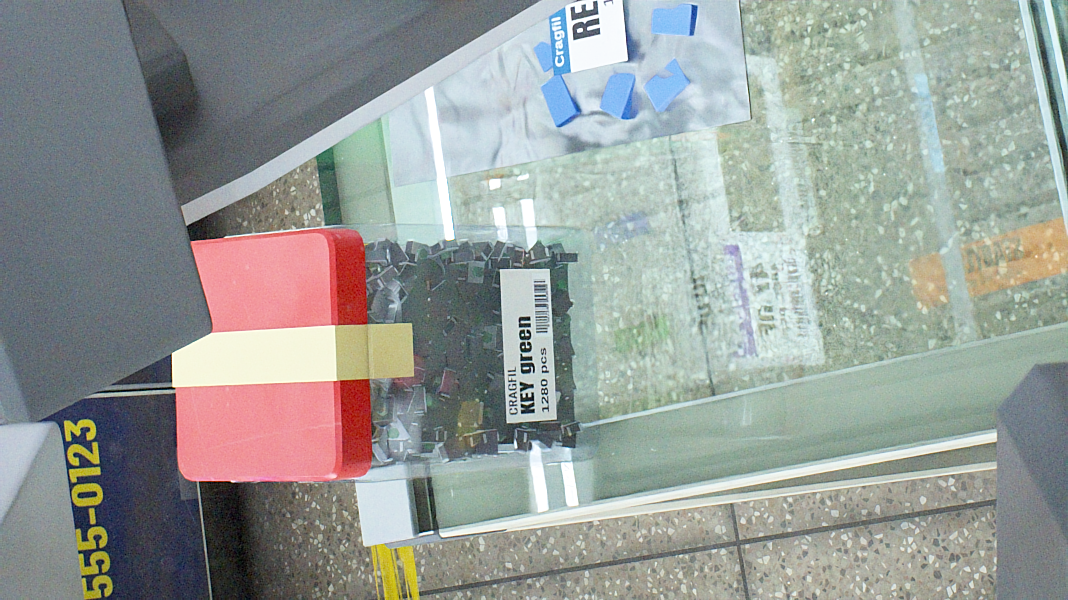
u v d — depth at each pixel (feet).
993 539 5.446
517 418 2.156
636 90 2.224
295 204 7.094
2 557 0.326
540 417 2.179
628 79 2.227
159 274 0.824
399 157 2.450
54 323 0.810
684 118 2.197
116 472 6.723
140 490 6.768
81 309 0.813
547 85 2.293
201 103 0.878
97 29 0.756
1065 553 0.317
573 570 6.267
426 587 6.614
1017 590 0.353
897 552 5.613
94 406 6.728
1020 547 0.348
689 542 6.022
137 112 0.782
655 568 6.087
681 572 6.031
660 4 2.207
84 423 6.687
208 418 2.105
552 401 2.195
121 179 0.793
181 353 2.136
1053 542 0.324
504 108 2.346
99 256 0.805
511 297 2.171
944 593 5.520
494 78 2.359
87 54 0.759
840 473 2.961
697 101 2.181
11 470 0.344
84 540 6.579
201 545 6.877
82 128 0.773
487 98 2.370
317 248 2.030
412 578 6.649
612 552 6.185
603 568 6.200
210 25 0.913
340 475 2.001
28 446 0.353
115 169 0.789
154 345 0.840
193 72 0.892
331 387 2.005
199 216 0.873
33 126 0.762
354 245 2.039
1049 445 0.338
